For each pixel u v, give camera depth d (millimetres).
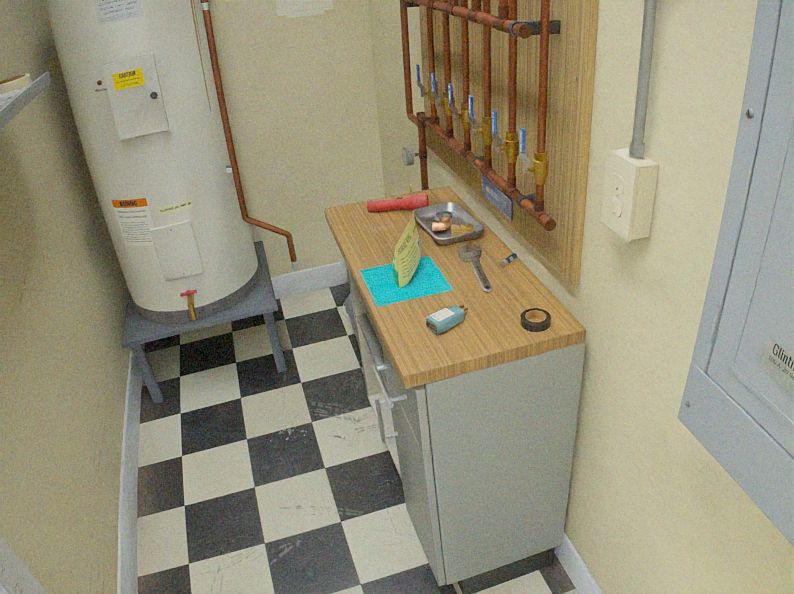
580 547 1580
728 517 946
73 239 1833
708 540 1014
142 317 2155
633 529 1273
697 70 760
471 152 1479
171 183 1833
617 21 884
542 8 969
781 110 513
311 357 2463
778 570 851
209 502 1867
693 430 776
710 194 810
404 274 1333
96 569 1377
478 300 1302
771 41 496
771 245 574
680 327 956
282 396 2275
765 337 615
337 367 2412
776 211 556
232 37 2113
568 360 1249
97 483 1571
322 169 2570
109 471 1704
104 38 1505
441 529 1407
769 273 587
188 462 2001
